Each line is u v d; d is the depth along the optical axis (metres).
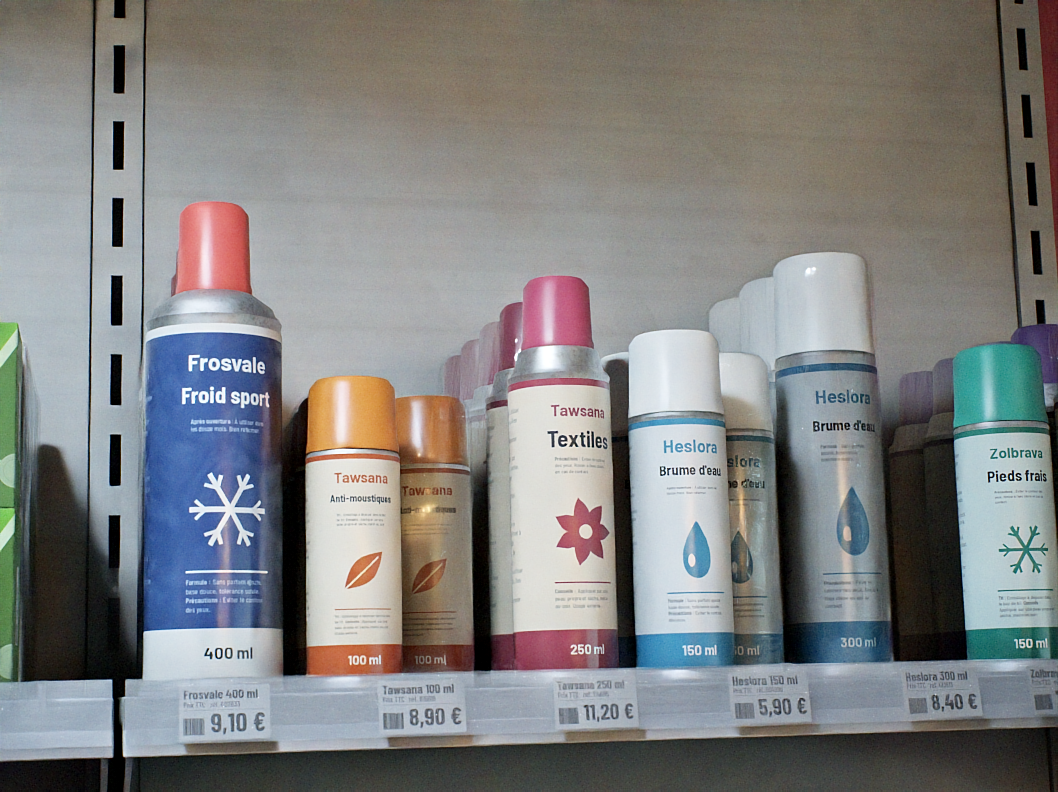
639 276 1.215
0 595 0.816
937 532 1.129
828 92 1.268
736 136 1.247
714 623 0.891
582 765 1.154
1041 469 0.945
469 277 1.188
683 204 1.230
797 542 1.000
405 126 1.194
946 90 1.290
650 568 0.898
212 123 1.165
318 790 1.114
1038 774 1.224
